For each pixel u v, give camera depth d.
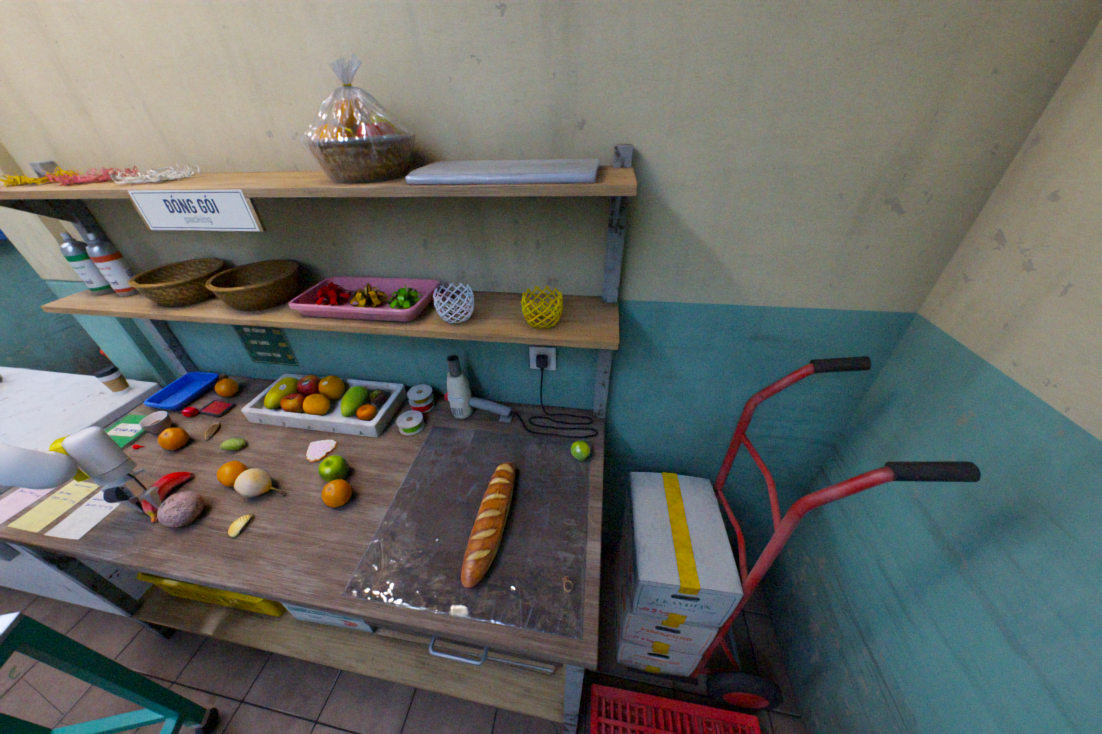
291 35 0.802
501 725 1.230
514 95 0.790
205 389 1.412
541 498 0.977
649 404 1.197
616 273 0.927
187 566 0.864
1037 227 0.655
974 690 0.700
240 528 0.925
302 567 0.852
